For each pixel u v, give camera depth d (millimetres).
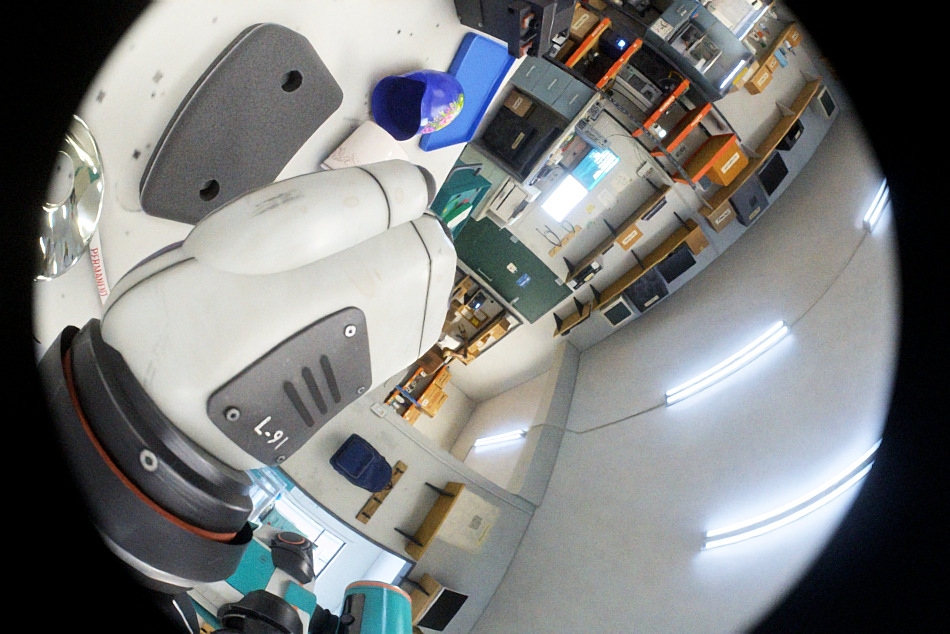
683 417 1284
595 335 3237
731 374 1079
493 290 3679
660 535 727
